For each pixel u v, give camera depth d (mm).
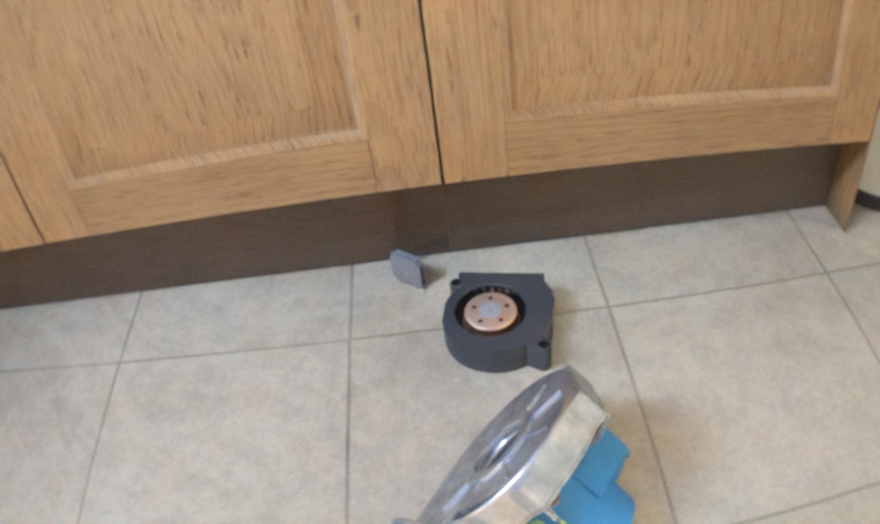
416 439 693
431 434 695
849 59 668
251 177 734
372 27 632
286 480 668
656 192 857
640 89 699
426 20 631
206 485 669
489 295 787
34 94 642
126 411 753
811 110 714
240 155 716
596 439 537
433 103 713
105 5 587
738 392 681
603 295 815
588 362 742
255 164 724
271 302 870
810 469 595
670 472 624
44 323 886
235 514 641
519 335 734
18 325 889
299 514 637
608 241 886
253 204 758
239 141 712
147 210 751
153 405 757
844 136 739
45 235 761
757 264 821
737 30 648
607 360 740
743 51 664
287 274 908
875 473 573
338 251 888
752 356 714
